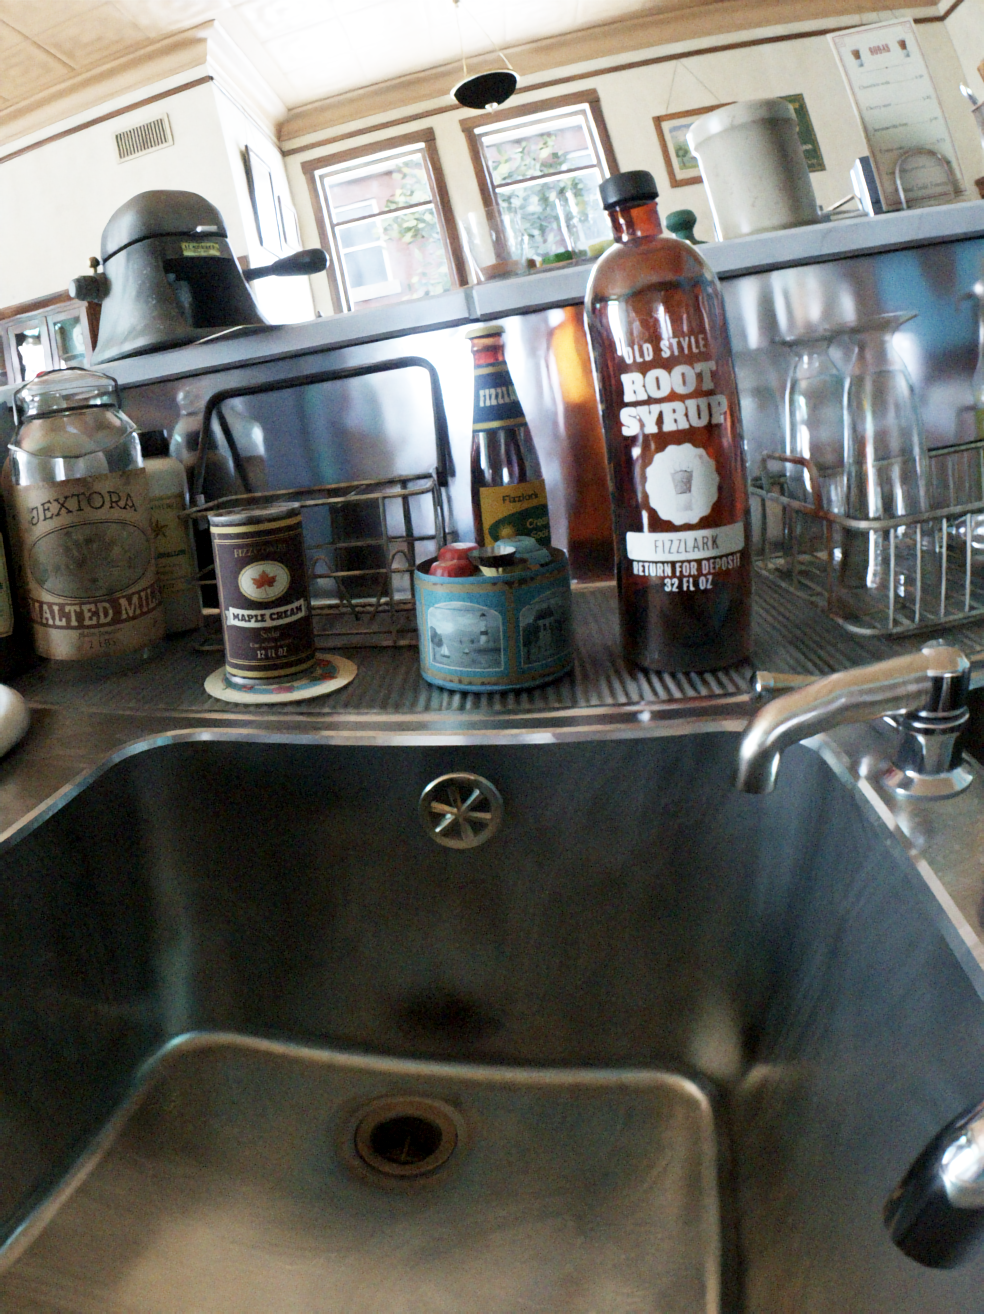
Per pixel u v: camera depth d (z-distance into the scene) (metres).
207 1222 0.267
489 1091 0.298
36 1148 0.307
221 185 4.767
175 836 0.436
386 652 0.512
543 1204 0.203
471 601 0.392
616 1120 0.232
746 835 0.240
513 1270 0.172
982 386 0.293
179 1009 0.425
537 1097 0.278
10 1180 0.287
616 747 0.295
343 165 5.977
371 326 0.631
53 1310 0.223
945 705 0.130
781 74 3.564
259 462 0.724
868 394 0.374
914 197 0.343
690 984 0.248
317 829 0.393
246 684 0.497
